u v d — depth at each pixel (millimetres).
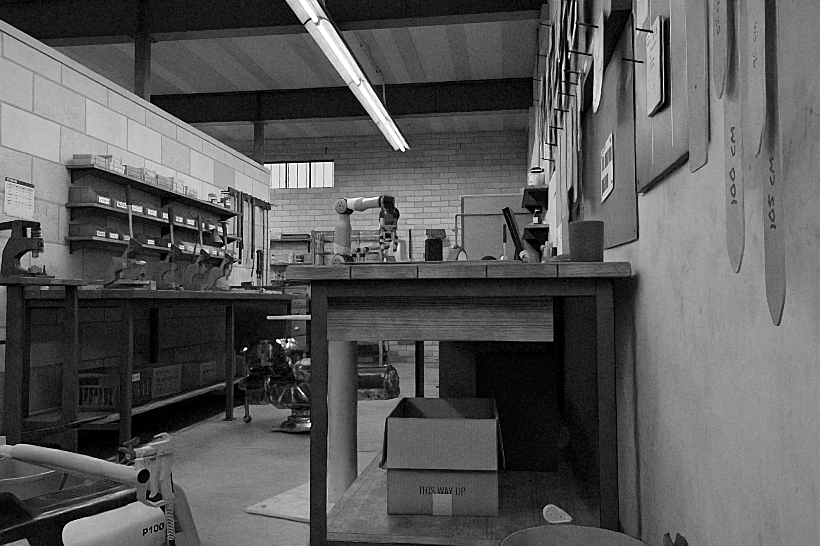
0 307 3389
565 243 3230
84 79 4081
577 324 2787
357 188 9026
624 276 1480
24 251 2950
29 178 3601
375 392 3884
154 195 4870
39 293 3397
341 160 9076
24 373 3421
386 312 1654
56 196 3814
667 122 1164
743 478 852
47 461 1524
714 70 726
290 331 5861
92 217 4141
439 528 1610
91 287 3633
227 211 5761
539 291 1542
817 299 645
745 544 850
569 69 2954
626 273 1479
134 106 4625
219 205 5698
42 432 2895
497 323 1615
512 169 8752
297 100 7097
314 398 1603
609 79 1845
